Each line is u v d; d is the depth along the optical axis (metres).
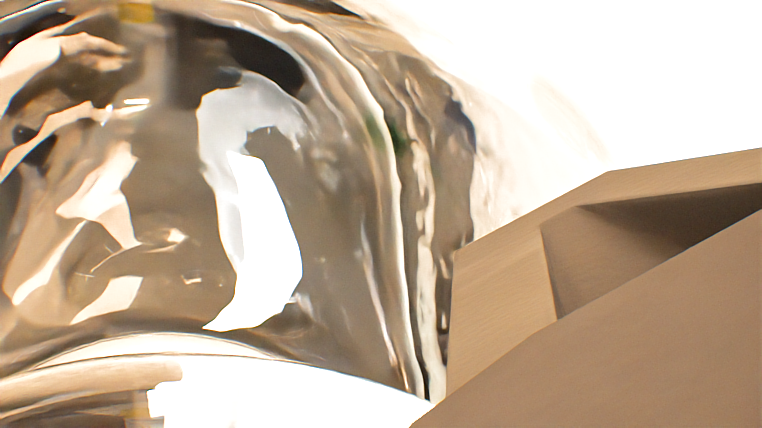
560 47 0.311
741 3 0.314
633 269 0.098
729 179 0.093
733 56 0.315
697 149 0.316
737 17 0.314
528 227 0.106
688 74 0.314
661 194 0.097
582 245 0.101
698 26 0.314
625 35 0.312
